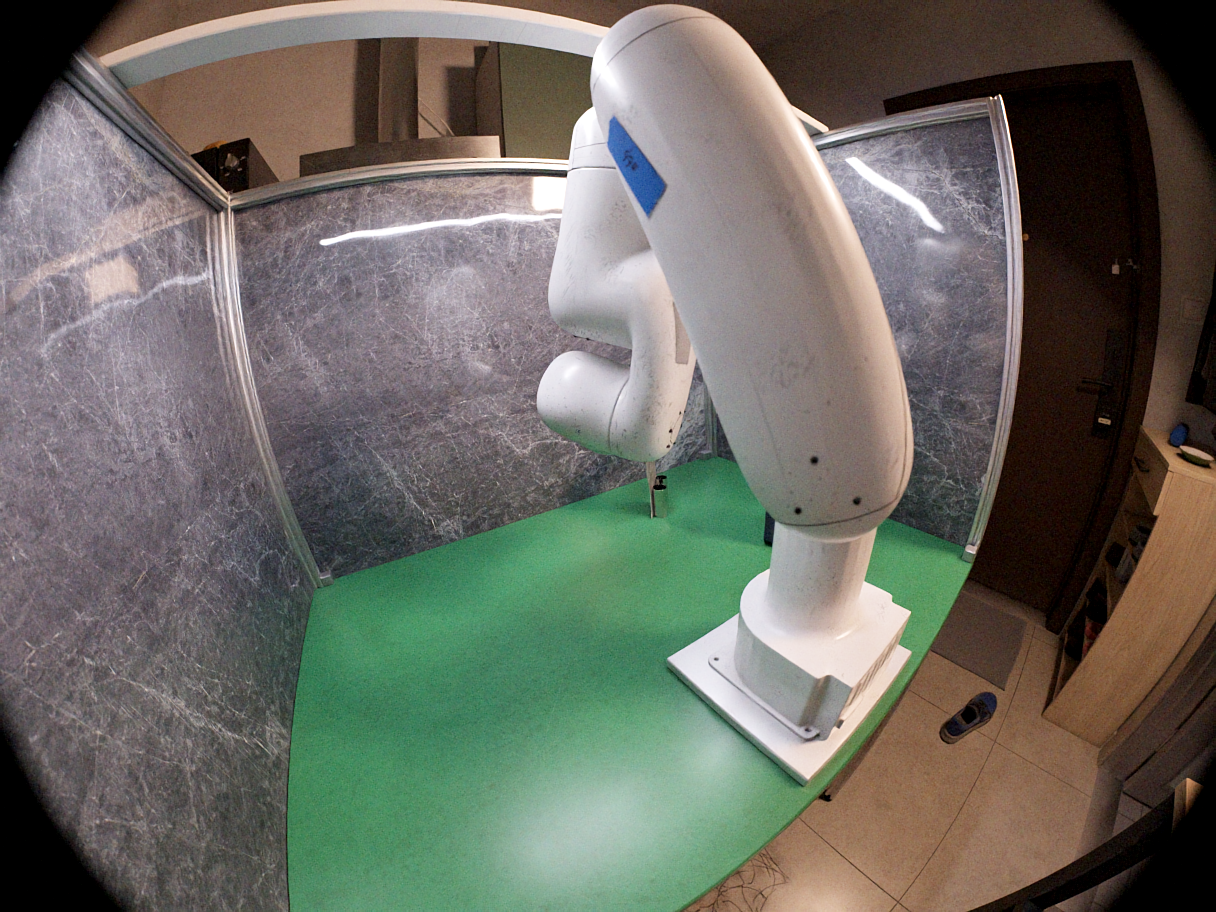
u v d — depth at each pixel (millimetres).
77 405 96
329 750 243
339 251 421
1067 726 511
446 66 840
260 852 114
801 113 378
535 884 158
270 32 109
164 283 196
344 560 527
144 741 82
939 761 659
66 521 79
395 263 471
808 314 113
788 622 267
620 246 252
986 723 691
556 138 843
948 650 1005
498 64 704
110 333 127
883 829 551
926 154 316
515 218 544
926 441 457
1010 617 1012
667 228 131
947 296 373
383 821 189
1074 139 461
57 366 78
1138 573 390
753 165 103
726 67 94
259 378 403
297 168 741
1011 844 342
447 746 269
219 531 265
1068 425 827
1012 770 517
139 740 79
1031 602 1009
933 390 430
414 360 526
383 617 440
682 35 94
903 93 873
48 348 69
